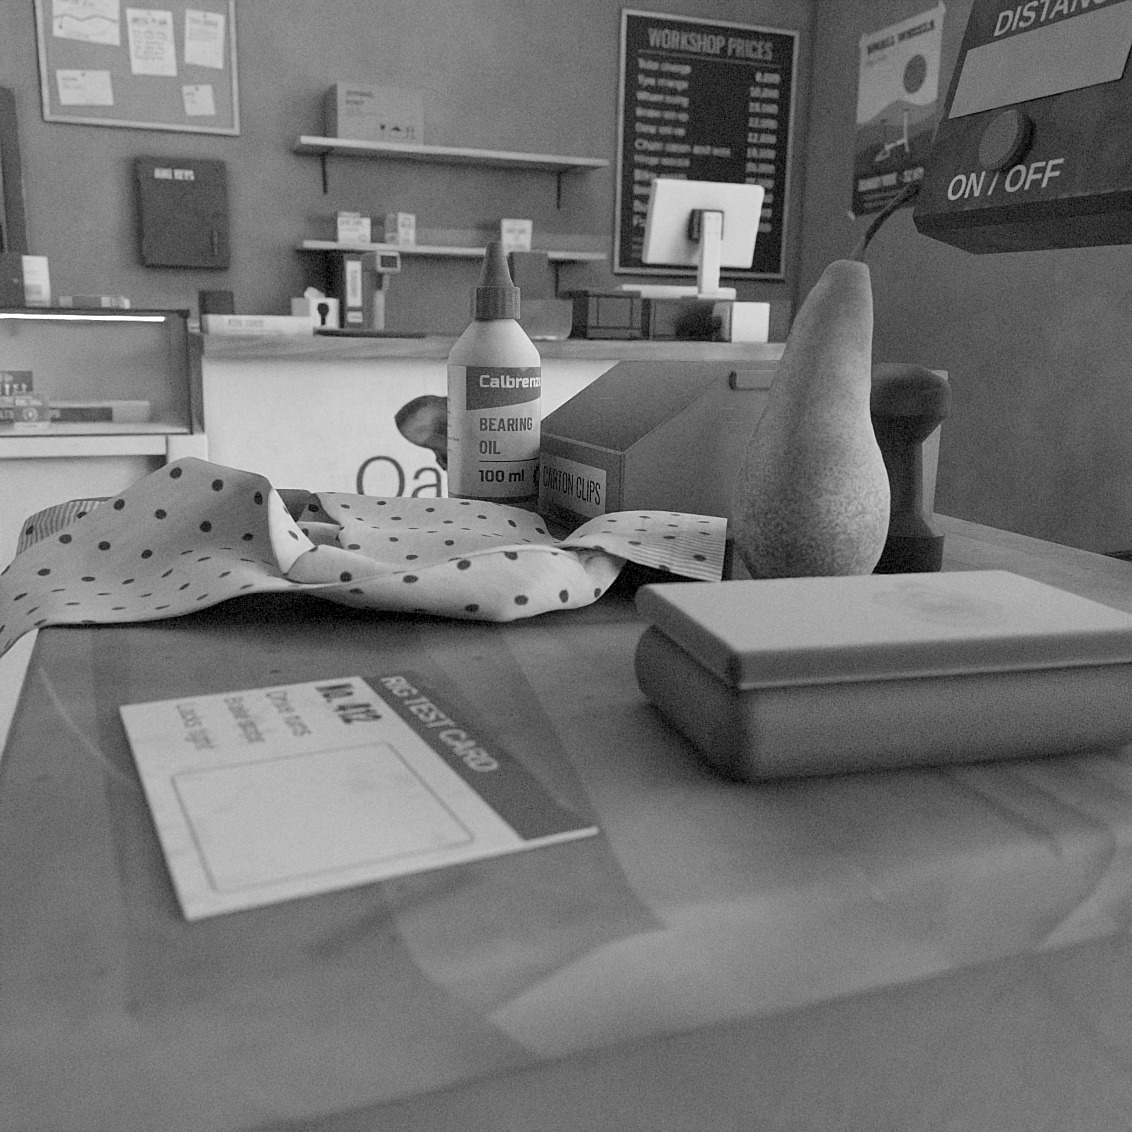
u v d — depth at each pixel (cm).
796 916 18.8
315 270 430.9
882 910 19.4
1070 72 37.3
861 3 450.9
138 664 30.1
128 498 39.5
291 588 32.7
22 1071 14.6
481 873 19.2
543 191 456.2
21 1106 14.7
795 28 480.3
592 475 48.0
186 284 415.6
